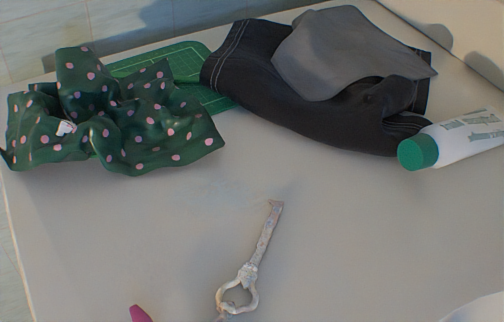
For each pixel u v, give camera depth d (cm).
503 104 49.3
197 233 36.5
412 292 33.2
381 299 32.8
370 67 48.5
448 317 32.3
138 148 42.1
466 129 40.7
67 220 36.9
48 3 51.5
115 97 43.3
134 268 34.1
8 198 38.2
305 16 54.9
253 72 46.6
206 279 33.7
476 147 41.1
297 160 42.3
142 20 59.2
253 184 40.2
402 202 39.2
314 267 34.6
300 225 37.3
